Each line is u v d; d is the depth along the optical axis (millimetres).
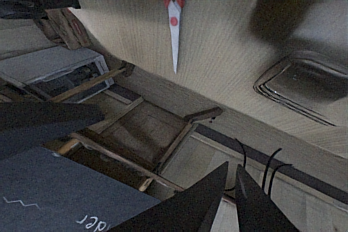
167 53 214
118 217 847
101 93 1747
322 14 106
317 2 103
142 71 1316
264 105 213
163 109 1864
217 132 1678
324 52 125
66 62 1181
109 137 1489
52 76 1079
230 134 1592
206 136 1610
